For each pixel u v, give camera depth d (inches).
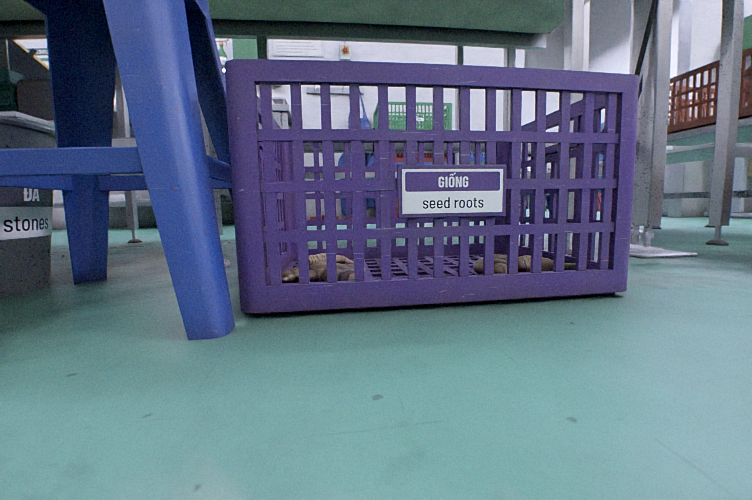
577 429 7.22
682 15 101.47
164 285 22.31
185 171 13.08
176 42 13.71
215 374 10.05
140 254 38.97
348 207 28.22
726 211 36.11
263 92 14.04
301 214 14.85
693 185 105.93
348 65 14.21
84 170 12.54
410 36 53.94
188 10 20.73
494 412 7.95
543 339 12.19
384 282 15.56
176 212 12.82
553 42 329.48
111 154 12.63
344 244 45.15
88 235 23.23
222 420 7.82
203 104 22.30
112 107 21.47
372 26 53.05
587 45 56.28
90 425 7.58
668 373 9.42
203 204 13.49
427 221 29.16
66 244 54.00
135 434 7.29
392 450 6.77
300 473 6.20
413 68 14.55
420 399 8.58
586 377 9.40
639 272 23.33
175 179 12.87
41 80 42.40
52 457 6.51
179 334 13.37
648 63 29.85
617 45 274.62
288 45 112.97
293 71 13.98
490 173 15.49
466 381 9.41
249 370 10.29
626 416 7.58
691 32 99.27
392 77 14.49
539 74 15.26
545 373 9.72
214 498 5.63
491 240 16.07
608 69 285.86
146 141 12.73
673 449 6.45
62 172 12.42
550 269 19.58
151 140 12.76
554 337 12.34
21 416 7.85
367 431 7.38
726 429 6.93
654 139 29.88
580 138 15.98
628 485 5.67
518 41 56.15
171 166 12.86
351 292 15.43
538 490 5.67
